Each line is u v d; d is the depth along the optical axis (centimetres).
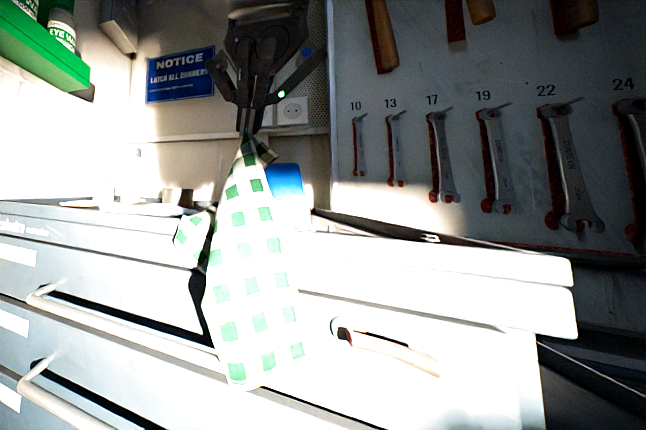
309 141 65.6
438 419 15.2
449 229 45.3
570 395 18.2
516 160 42.9
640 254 36.6
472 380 14.9
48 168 51.8
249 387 15.3
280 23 17.9
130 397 23.8
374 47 53.6
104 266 26.9
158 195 82.4
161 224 24.5
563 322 13.6
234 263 17.9
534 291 14.2
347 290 17.7
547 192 41.0
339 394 17.4
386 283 16.9
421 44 50.3
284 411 18.6
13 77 43.4
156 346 19.2
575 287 38.7
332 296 18.9
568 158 39.4
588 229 38.8
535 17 44.1
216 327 16.6
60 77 48.1
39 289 27.7
